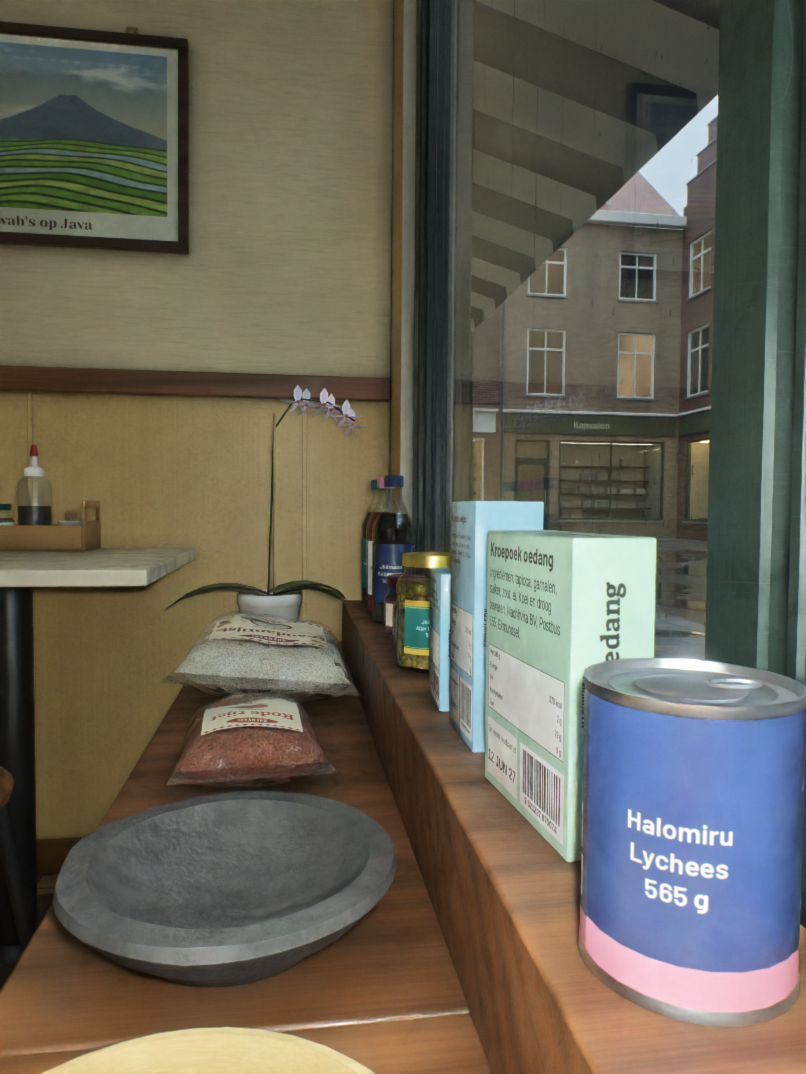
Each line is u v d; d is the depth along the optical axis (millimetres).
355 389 1723
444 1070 377
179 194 1646
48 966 459
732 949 266
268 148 1694
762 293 407
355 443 1747
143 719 1701
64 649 1670
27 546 1493
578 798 389
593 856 297
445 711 676
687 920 268
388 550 1160
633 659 343
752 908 266
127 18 1638
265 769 711
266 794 600
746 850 264
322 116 1708
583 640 386
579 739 388
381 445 1756
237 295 1697
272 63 1687
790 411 404
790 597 403
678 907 269
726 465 440
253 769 708
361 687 1067
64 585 1080
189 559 1554
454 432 1598
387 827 663
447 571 699
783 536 406
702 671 337
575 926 330
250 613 1286
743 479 424
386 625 1042
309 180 1710
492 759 497
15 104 1598
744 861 264
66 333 1646
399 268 1616
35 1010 419
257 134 1689
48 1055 384
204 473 1699
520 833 424
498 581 486
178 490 1692
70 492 1658
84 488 1662
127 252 1658
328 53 1704
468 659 574
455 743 585
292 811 582
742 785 263
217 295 1690
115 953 398
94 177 1628
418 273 1516
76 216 1626
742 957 266
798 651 398
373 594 1183
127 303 1663
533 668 430
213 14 1664
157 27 1648
